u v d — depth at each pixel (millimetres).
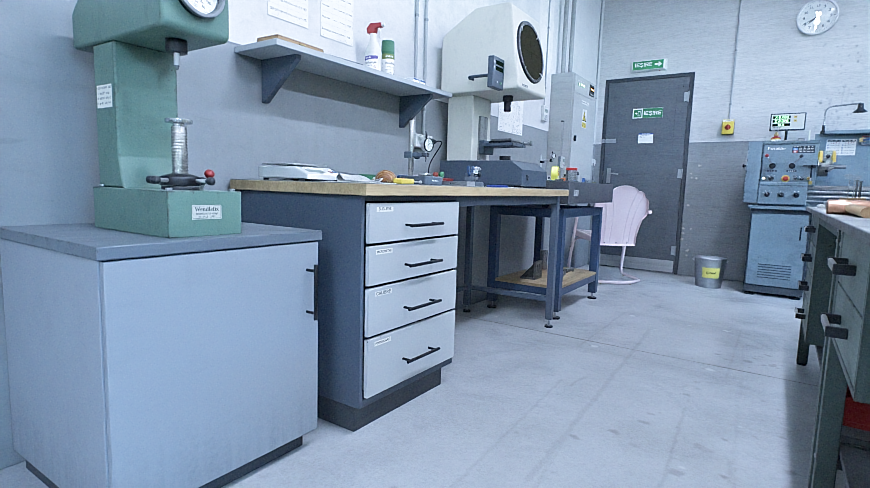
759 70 4769
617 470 1546
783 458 1651
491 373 2318
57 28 1469
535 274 3496
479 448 1650
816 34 4501
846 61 4416
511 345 2740
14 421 1432
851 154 4320
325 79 2320
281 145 2151
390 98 2708
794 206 4235
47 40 1452
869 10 4309
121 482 1129
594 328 3130
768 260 4251
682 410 1988
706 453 1665
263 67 2025
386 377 1758
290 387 1507
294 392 1522
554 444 1691
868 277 872
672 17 5143
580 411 1949
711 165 5050
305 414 1567
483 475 1496
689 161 5157
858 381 885
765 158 4296
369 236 1620
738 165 4922
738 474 1547
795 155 4180
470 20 2825
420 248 1857
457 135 3029
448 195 1946
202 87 1842
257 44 1851
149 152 1426
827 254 2070
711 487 1474
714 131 5013
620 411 1961
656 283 4751
